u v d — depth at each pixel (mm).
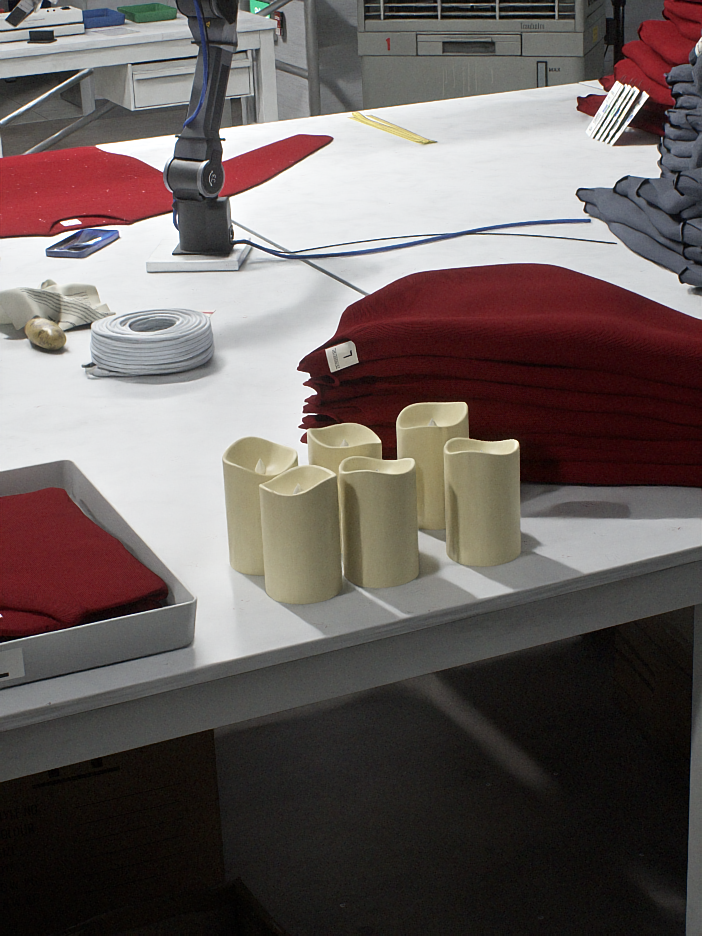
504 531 1973
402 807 3260
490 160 3817
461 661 1945
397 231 3311
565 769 3354
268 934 2342
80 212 3509
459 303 2250
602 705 3566
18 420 2473
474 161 3814
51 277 3127
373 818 3231
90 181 3753
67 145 8737
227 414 2459
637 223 3125
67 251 3235
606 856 3091
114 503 2190
